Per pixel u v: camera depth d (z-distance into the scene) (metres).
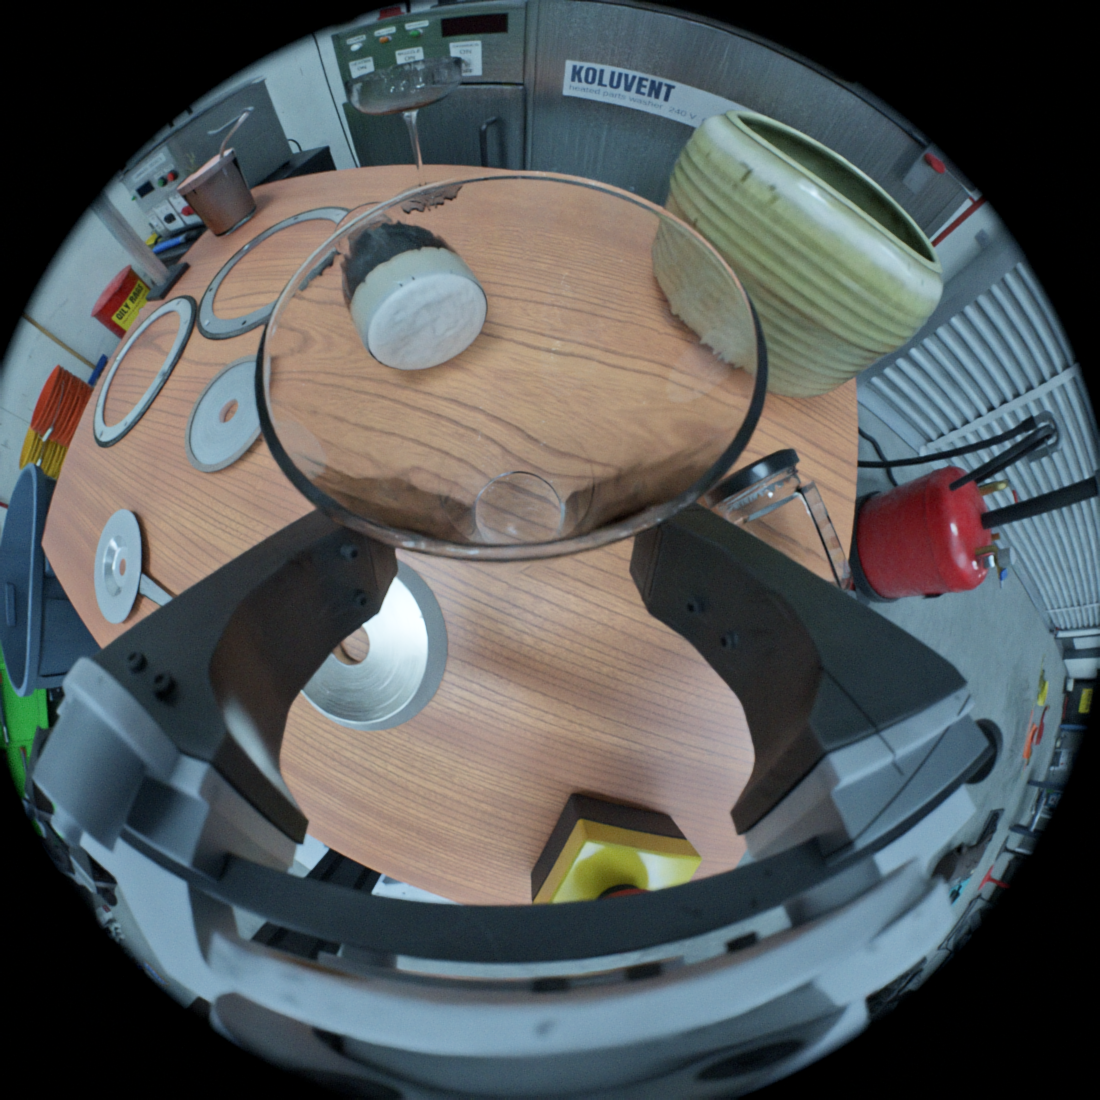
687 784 0.201
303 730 0.196
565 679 0.208
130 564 0.191
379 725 0.191
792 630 0.054
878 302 0.103
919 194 0.139
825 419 0.241
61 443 0.610
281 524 0.212
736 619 0.069
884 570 0.756
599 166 0.387
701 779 0.202
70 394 0.543
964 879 0.729
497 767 0.199
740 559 0.067
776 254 0.114
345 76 0.190
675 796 0.200
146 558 0.203
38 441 0.498
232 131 0.110
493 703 0.204
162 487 0.211
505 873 0.189
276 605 0.058
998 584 1.022
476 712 0.203
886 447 1.052
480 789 0.197
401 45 0.144
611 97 0.246
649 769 0.202
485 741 0.201
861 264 0.091
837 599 0.056
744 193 0.101
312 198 0.264
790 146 0.111
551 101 0.275
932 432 0.941
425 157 0.405
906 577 0.688
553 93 0.258
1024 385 0.404
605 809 0.185
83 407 0.635
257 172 0.358
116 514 0.195
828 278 0.107
